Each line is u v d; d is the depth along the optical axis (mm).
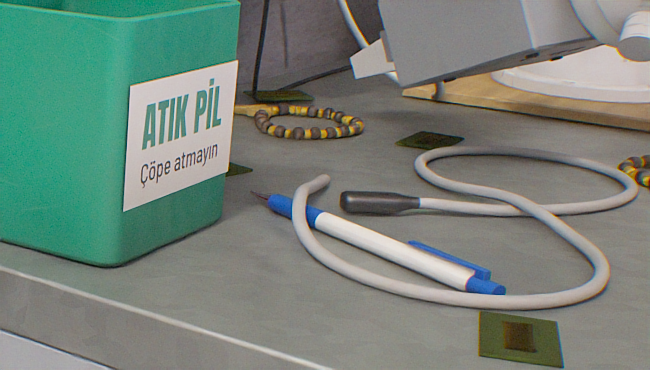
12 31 434
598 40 557
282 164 607
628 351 387
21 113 442
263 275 444
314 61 911
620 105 752
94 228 438
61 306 428
